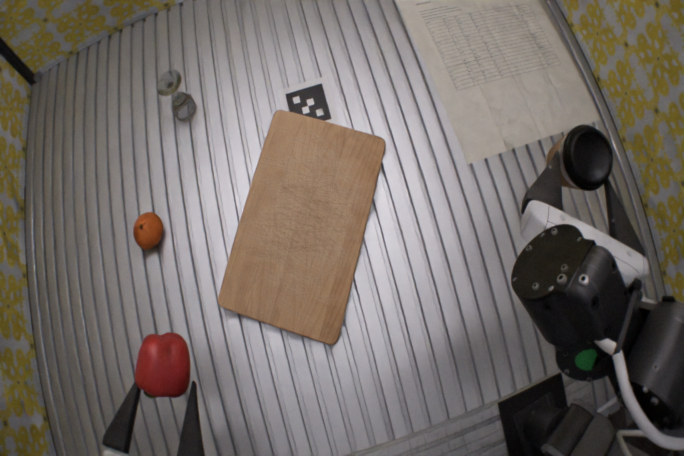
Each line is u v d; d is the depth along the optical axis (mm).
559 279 231
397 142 776
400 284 724
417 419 678
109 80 813
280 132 756
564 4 834
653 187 709
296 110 789
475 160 770
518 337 716
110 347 697
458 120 786
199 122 786
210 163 769
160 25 840
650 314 219
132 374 689
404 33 841
